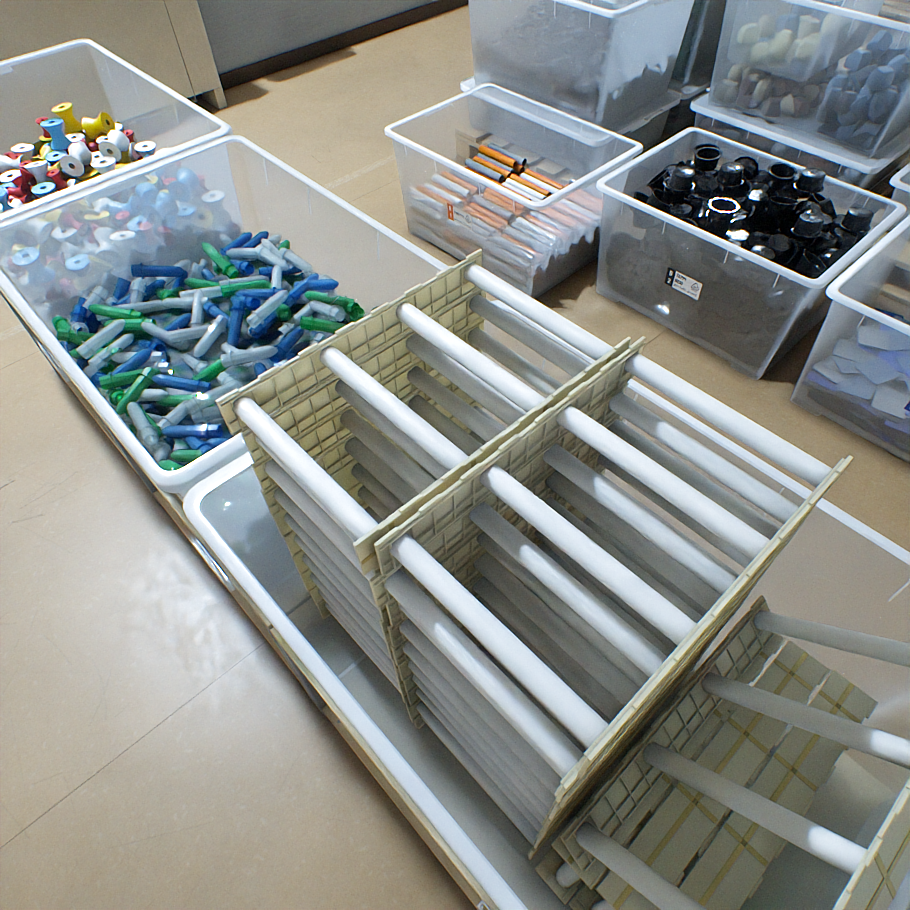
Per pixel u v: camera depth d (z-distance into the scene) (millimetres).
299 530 843
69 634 1617
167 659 1571
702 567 611
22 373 2218
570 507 883
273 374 700
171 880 1286
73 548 1774
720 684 732
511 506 603
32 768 1423
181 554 1755
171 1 3028
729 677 777
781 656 804
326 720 1472
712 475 691
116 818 1358
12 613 1657
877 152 2372
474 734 734
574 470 685
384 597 635
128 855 1315
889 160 2331
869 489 1835
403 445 719
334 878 1282
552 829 784
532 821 777
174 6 3048
